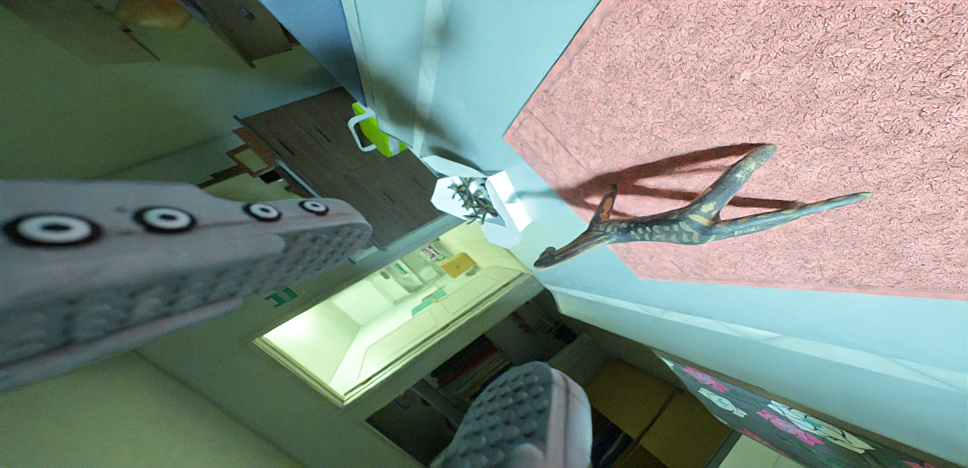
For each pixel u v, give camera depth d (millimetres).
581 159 278
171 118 1537
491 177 408
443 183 541
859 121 130
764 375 350
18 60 995
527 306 3313
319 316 4043
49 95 1142
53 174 1483
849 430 395
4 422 1055
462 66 306
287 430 1851
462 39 275
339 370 3129
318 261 58
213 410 1706
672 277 320
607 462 1883
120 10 878
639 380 2230
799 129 147
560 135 274
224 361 1775
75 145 1397
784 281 222
